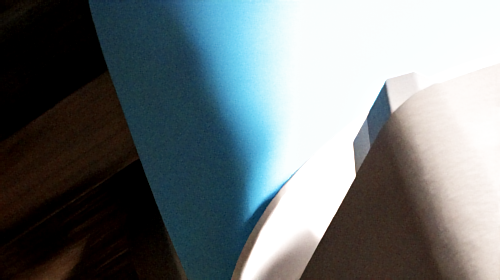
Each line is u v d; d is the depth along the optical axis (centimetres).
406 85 13.6
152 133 19.6
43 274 40.5
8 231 35.6
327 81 16.6
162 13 19.6
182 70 18.8
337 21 17.1
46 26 36.2
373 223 7.2
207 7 18.7
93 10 23.1
